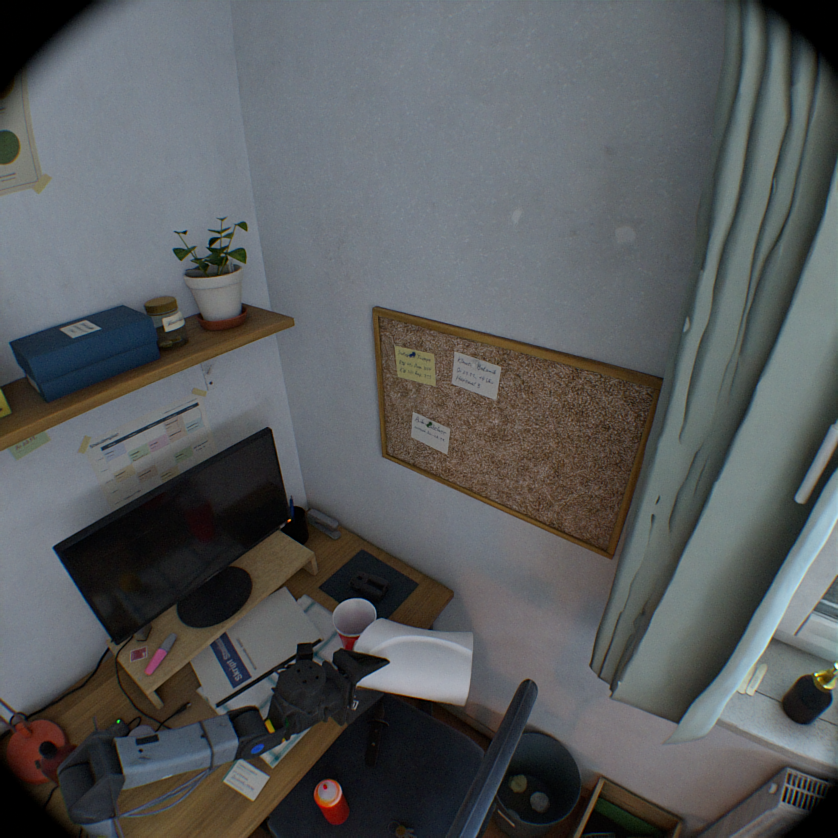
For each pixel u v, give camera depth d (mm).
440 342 942
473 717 1632
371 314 1036
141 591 945
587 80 597
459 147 749
